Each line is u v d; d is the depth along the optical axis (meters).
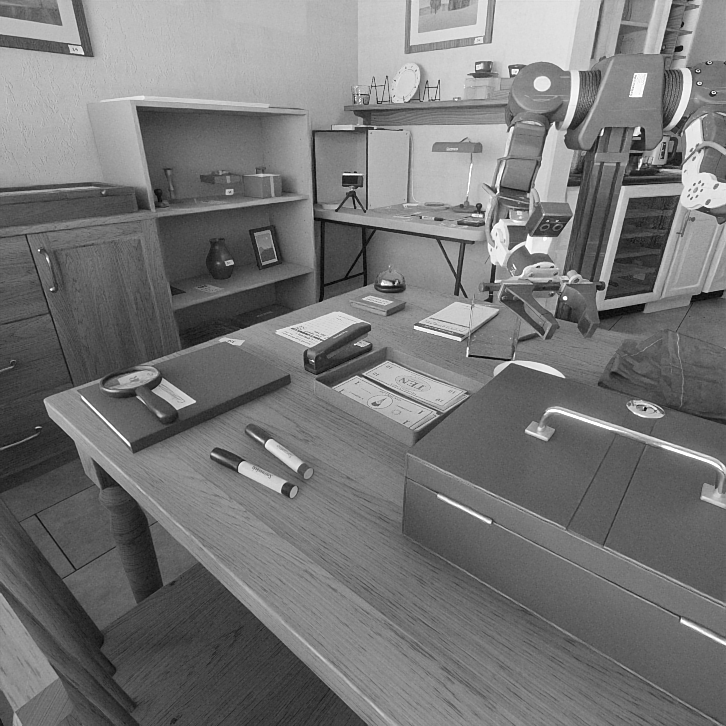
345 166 2.892
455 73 2.438
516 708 0.316
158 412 0.593
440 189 2.719
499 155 2.434
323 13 2.502
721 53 3.163
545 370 0.733
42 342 1.506
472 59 2.360
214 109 1.806
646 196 2.647
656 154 2.983
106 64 1.804
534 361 0.806
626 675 0.336
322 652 0.350
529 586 0.369
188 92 2.073
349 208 2.603
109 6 1.758
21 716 0.203
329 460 0.558
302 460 0.557
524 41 2.182
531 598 0.372
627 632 0.325
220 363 0.756
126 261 1.639
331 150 2.760
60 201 1.457
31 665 0.218
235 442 0.590
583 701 0.320
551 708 0.316
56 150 1.759
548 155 2.281
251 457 0.562
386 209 2.502
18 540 0.521
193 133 2.110
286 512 0.480
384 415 0.597
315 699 0.587
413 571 0.415
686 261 3.038
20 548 0.525
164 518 0.486
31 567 0.539
